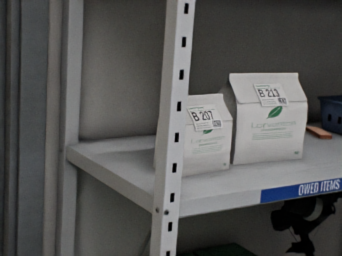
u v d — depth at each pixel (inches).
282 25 63.64
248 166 49.10
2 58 49.71
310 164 51.04
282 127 50.64
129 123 56.15
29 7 48.29
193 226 63.07
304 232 64.36
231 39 60.43
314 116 69.23
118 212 57.65
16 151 50.82
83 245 56.35
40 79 50.07
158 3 55.05
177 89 37.89
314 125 66.80
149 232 40.98
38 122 50.79
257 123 49.19
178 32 37.01
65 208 52.90
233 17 59.97
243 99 48.73
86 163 48.66
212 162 46.48
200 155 45.39
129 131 56.34
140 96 56.16
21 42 48.58
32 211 52.28
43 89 50.40
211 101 46.94
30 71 49.46
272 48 63.59
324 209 62.06
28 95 49.81
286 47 64.62
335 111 62.79
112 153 50.02
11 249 52.54
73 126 51.59
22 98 49.60
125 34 53.93
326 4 66.37
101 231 57.09
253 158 50.15
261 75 50.74
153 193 41.04
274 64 64.23
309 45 66.36
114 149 51.28
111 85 54.28
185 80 38.07
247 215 66.93
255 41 62.15
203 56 59.04
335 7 67.20
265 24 62.37
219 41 59.69
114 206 57.26
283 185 45.05
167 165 38.75
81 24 49.98
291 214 66.18
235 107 48.87
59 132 52.29
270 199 44.61
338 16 67.76
